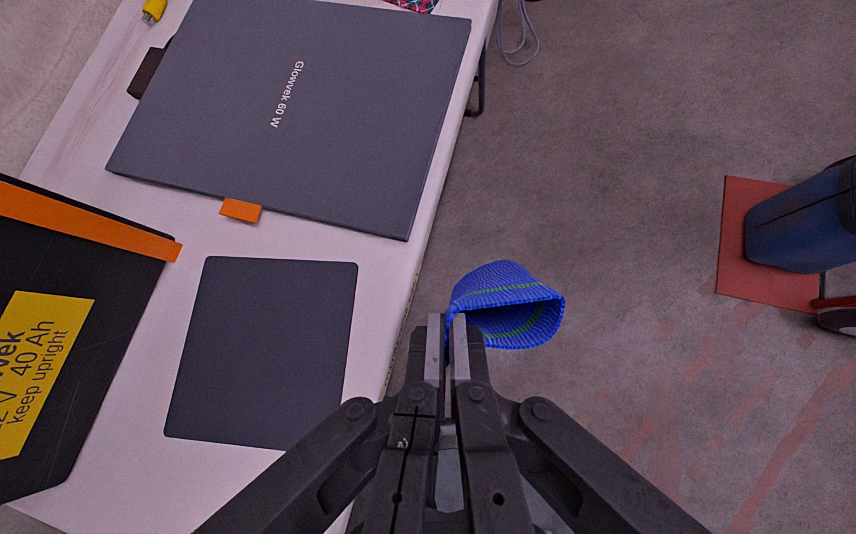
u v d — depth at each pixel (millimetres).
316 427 92
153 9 493
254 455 337
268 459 335
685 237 1047
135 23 512
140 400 364
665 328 988
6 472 297
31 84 472
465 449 85
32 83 473
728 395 929
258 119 419
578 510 89
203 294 383
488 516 68
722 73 1172
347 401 99
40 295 291
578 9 1305
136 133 433
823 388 909
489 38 1243
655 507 73
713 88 1162
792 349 940
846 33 1159
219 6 474
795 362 931
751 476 878
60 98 505
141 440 353
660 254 1042
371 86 414
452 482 683
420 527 67
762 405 914
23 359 290
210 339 369
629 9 1279
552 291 143
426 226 386
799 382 919
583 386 973
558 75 1241
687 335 977
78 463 354
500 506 70
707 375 946
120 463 350
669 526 70
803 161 1066
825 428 886
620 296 1024
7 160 466
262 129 414
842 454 869
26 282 281
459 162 1196
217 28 464
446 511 672
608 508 74
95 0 517
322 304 365
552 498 92
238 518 74
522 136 1194
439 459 696
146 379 369
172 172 413
